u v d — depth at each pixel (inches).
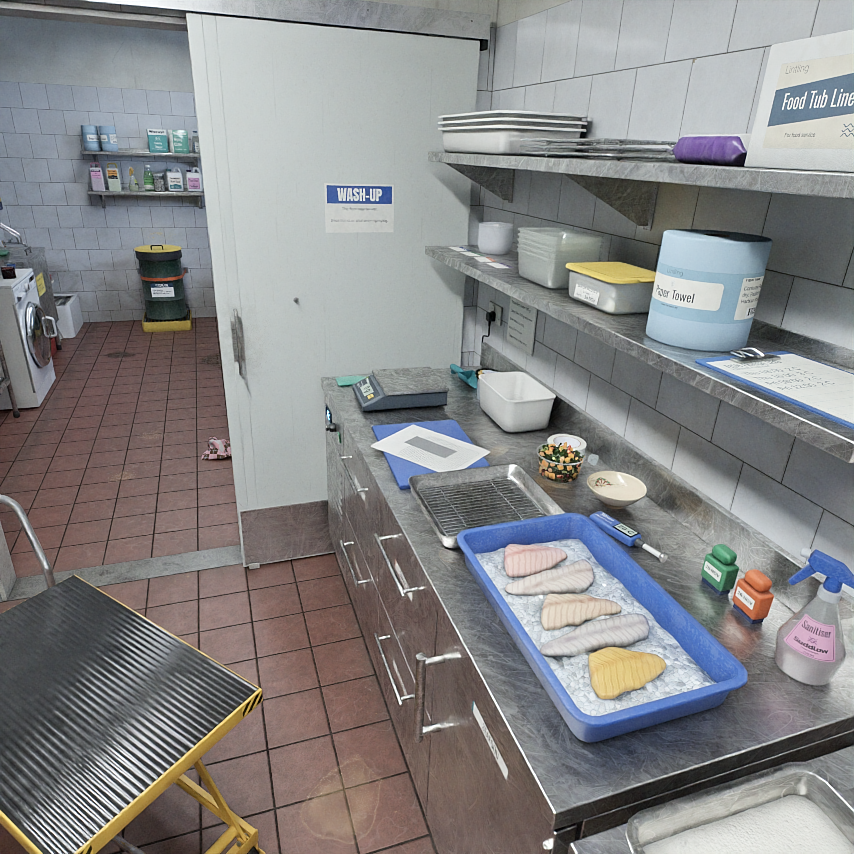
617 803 35.52
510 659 44.00
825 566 40.96
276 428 100.32
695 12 54.11
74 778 45.81
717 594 51.36
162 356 213.99
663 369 45.16
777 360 44.14
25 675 54.38
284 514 107.03
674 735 38.68
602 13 66.05
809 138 34.64
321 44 81.02
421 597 55.93
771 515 51.84
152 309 239.79
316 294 93.76
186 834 67.01
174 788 71.72
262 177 85.06
